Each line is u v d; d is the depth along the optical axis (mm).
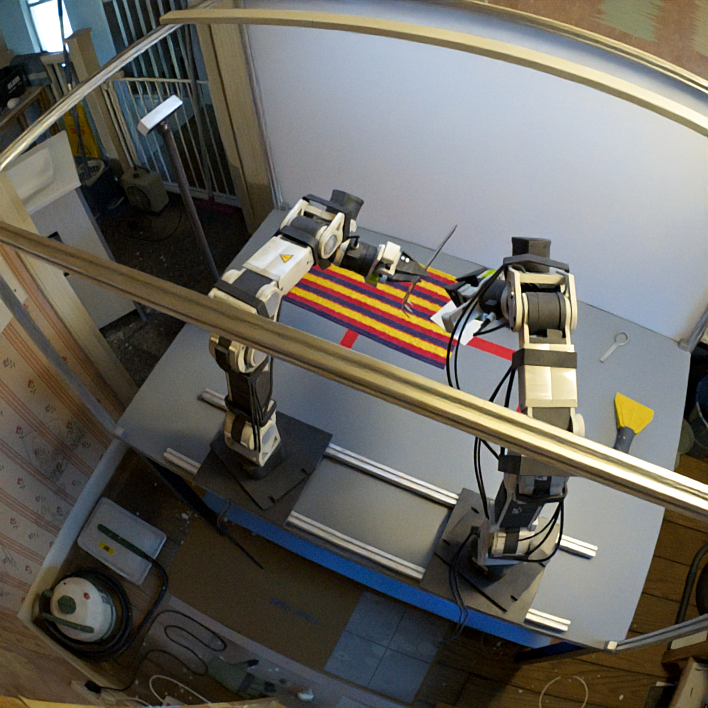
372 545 995
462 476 1053
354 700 1498
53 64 2351
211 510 1668
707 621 518
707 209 858
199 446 1127
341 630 1630
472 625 1402
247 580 1739
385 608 1658
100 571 1751
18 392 1420
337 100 1113
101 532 1818
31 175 1904
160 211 2699
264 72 1124
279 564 1764
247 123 1937
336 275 1338
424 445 1094
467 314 807
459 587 913
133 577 1739
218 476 1061
